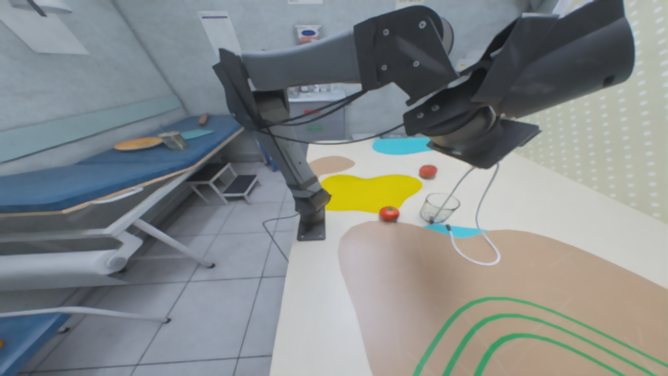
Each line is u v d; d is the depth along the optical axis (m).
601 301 0.353
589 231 0.496
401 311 0.345
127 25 1.326
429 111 0.187
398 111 1.943
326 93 1.620
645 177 0.542
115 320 0.901
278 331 0.322
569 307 0.345
